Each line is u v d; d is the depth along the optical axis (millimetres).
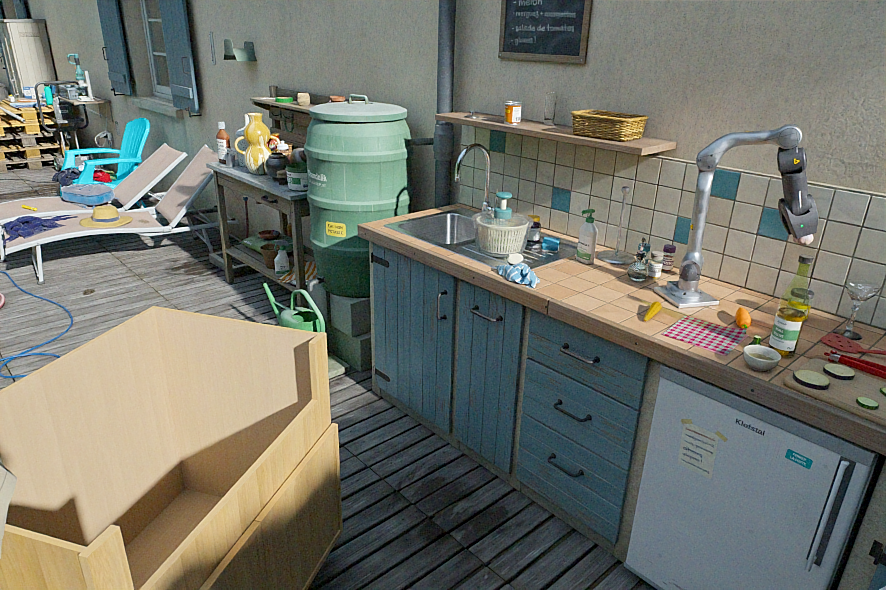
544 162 2751
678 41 2214
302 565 1894
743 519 1759
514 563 2209
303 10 3885
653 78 2316
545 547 2281
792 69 1971
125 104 6856
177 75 5401
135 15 6230
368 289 3293
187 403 2130
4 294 4250
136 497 2053
